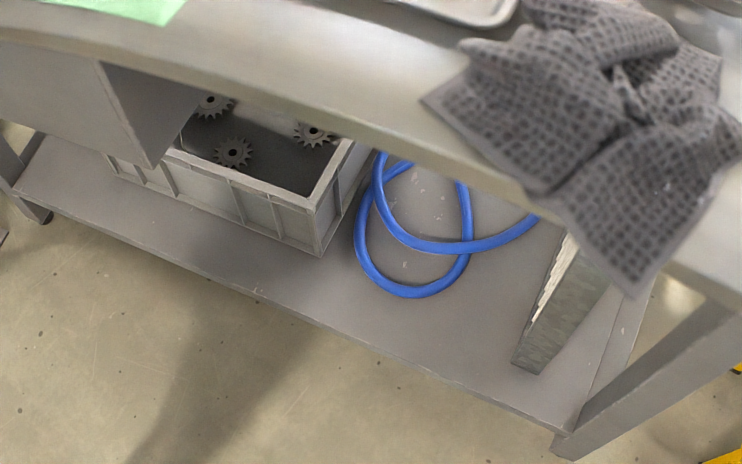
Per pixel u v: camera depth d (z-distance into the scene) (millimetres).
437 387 1280
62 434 1259
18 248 1358
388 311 1115
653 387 760
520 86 464
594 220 455
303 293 1123
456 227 1151
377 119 486
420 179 1174
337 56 501
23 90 735
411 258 1137
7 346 1304
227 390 1280
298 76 496
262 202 1050
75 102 717
